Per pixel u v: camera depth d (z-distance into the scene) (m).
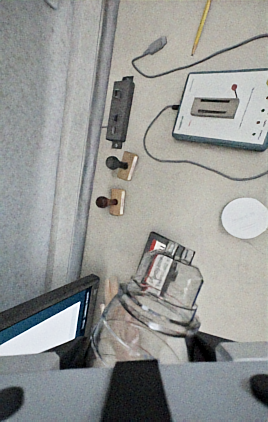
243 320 0.351
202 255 0.381
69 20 0.380
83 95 0.413
